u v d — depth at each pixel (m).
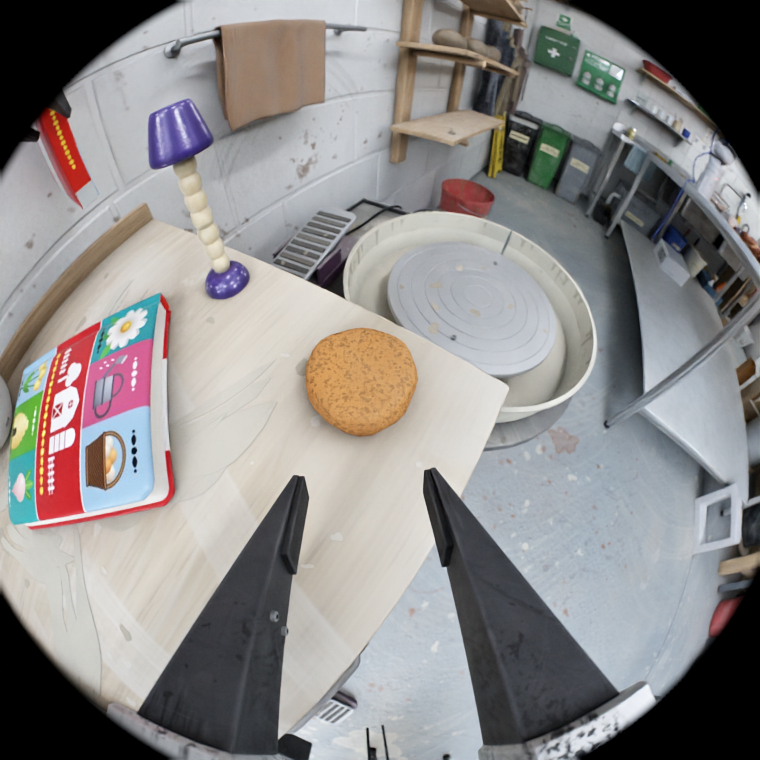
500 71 0.690
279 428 0.181
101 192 0.250
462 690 0.545
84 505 0.114
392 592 0.138
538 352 0.486
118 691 0.066
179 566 0.133
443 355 0.212
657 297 1.116
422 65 0.632
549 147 1.687
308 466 0.171
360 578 0.142
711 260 1.483
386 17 0.365
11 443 0.117
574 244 1.614
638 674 0.420
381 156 0.843
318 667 0.113
